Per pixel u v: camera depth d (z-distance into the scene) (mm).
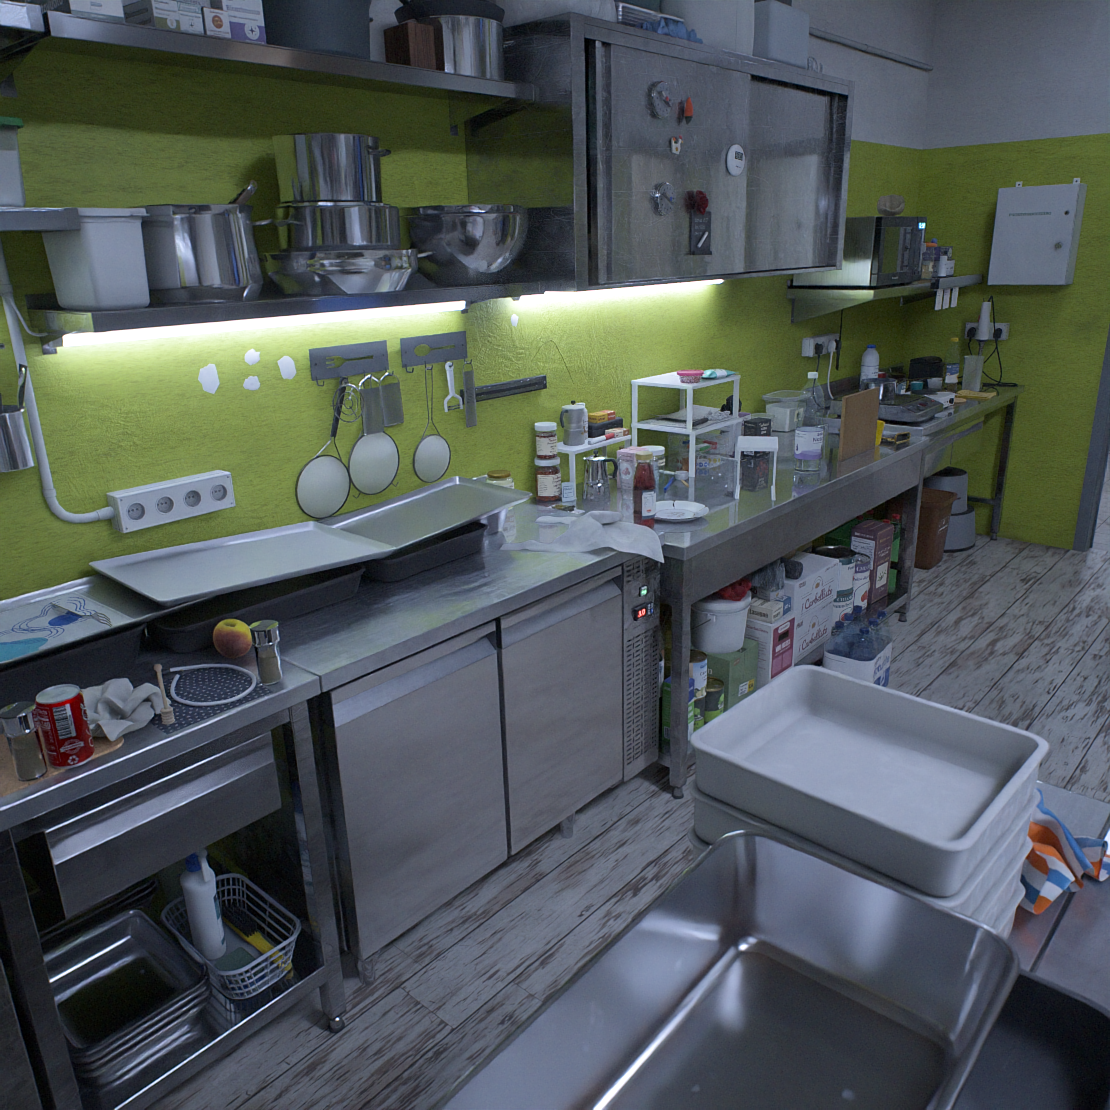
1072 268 4478
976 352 4919
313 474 2389
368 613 2025
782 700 1127
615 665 2494
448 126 2496
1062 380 4680
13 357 1811
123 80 1863
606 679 2474
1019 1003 717
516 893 2402
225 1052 1949
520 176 2445
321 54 1855
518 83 2261
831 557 3523
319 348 2317
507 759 2224
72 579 1981
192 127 1984
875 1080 685
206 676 1742
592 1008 672
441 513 2428
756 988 772
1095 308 4501
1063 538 4872
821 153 3323
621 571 2429
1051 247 4428
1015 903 995
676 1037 727
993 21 4472
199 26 1686
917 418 3848
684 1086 685
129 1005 1764
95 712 1558
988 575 4529
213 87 2001
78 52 1771
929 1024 727
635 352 3319
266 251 2169
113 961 1876
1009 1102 667
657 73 2505
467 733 2095
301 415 2328
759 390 4046
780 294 4019
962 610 4118
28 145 1759
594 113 2361
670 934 746
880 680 3303
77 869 1473
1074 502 4791
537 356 2937
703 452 3620
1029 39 4393
